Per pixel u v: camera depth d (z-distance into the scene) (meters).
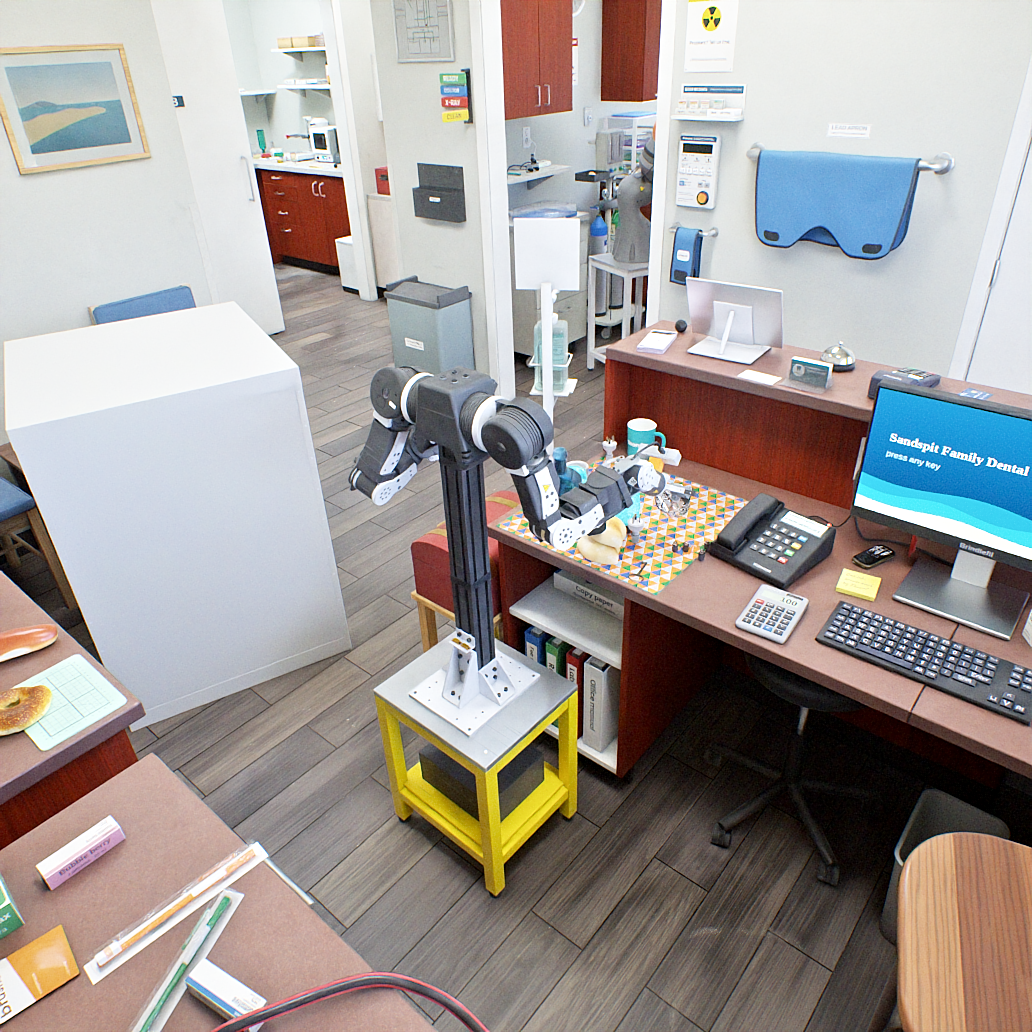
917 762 2.103
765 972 1.702
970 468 1.487
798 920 1.800
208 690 2.448
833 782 2.009
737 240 3.095
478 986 1.699
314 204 6.708
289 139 7.453
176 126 3.172
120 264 3.176
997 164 2.438
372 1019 0.810
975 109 2.416
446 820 1.908
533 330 4.675
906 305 2.788
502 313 4.146
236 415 2.110
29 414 1.917
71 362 2.233
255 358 2.204
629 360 2.037
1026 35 2.261
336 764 2.241
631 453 2.171
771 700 2.352
